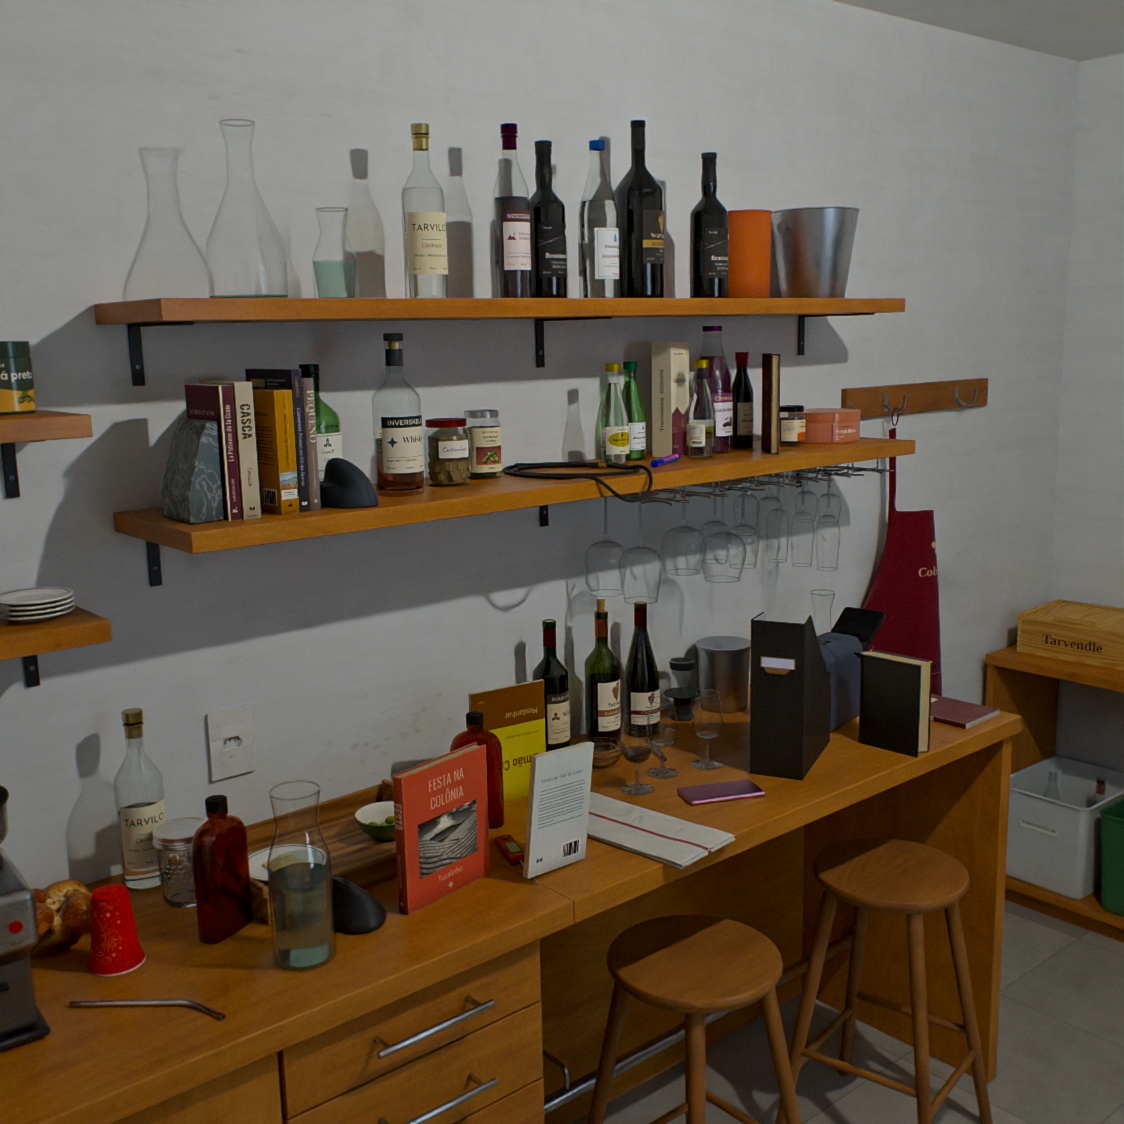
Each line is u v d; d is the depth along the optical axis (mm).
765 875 3183
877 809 3072
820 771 2454
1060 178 3727
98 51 1870
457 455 2189
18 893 1533
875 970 3149
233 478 1845
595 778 2443
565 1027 2773
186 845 1895
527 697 2328
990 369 3611
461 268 2351
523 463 2469
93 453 1942
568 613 2646
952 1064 3005
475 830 1985
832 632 2786
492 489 2154
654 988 2172
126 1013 1629
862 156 3097
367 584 2305
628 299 2289
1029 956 3522
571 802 2024
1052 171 3692
